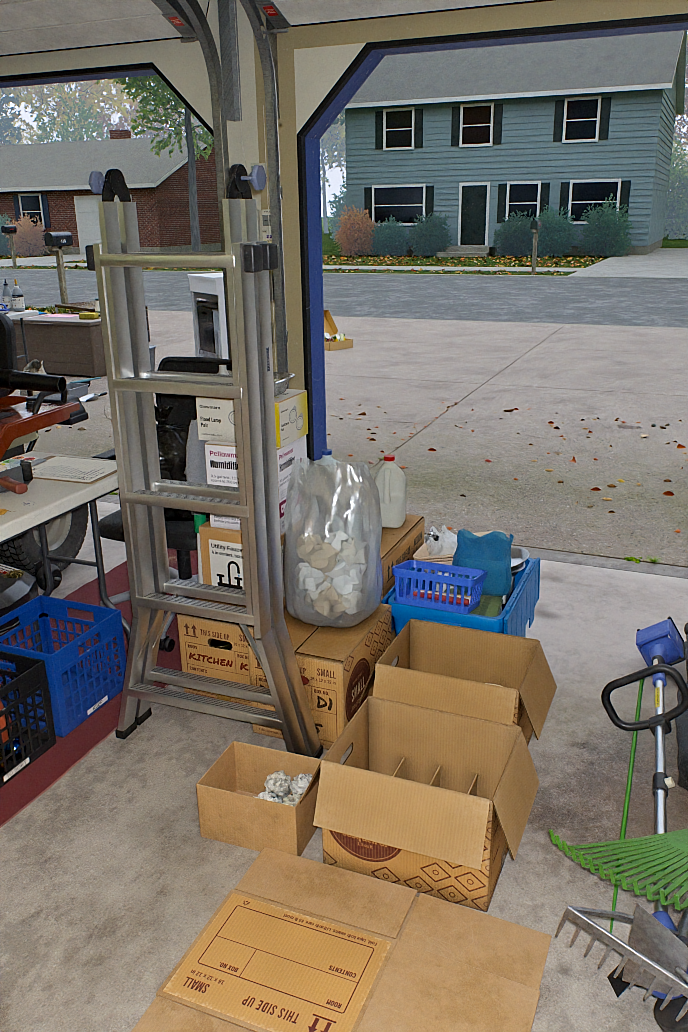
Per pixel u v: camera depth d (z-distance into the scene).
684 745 2.368
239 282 1.994
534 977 1.770
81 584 3.717
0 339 3.710
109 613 2.819
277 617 2.378
